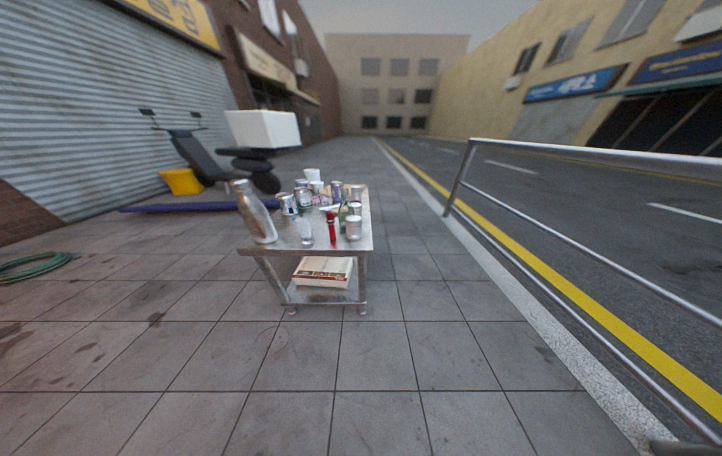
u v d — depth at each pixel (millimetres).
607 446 559
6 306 986
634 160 589
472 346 815
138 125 2346
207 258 1356
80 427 590
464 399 655
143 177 2401
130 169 2262
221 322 910
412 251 1444
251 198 507
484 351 797
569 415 619
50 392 667
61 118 1744
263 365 746
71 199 1810
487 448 555
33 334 853
